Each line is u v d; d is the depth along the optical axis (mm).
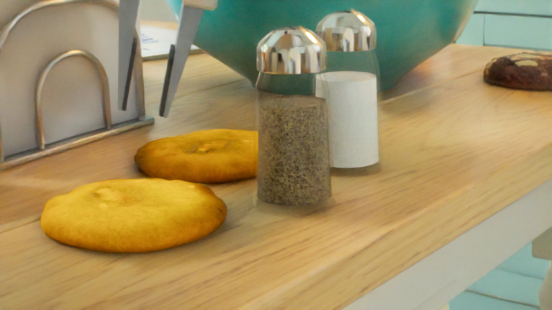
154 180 472
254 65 709
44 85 577
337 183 505
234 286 373
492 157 548
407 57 701
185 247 416
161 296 365
